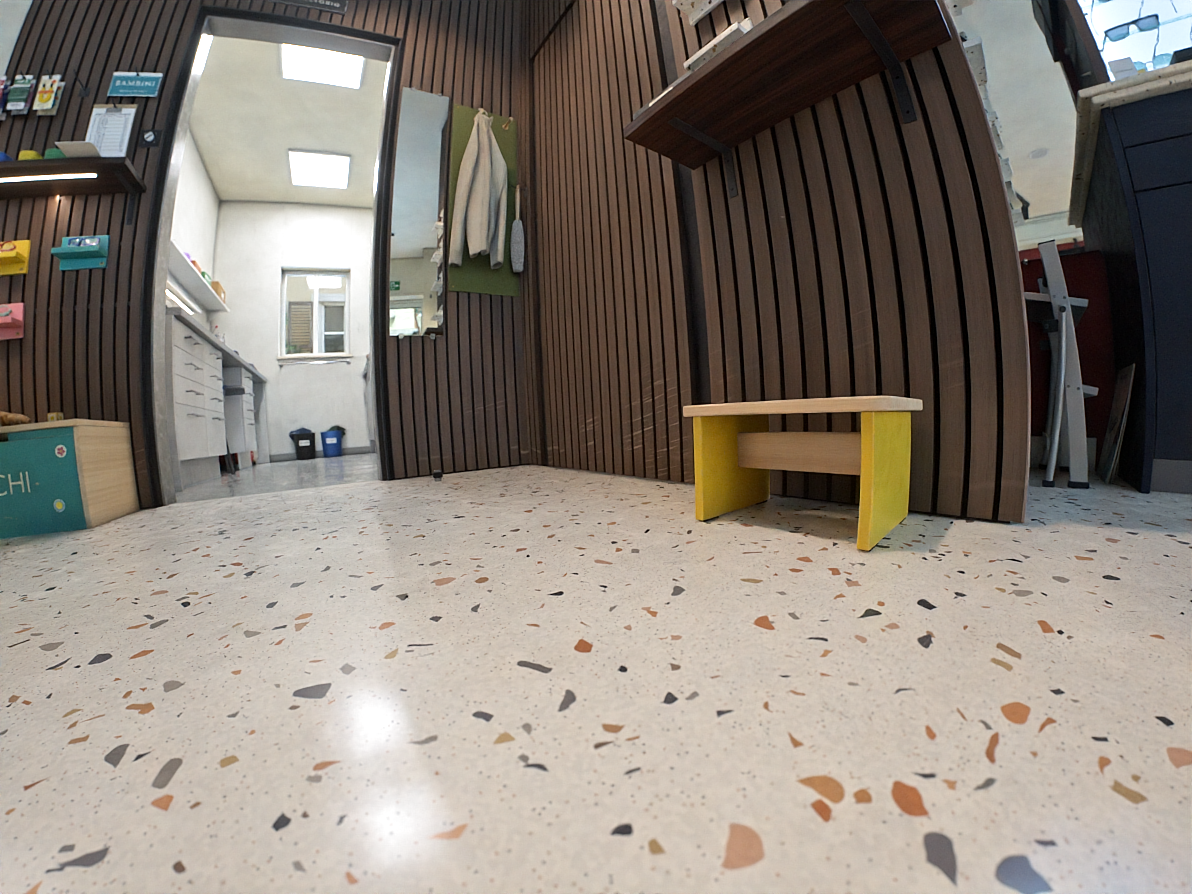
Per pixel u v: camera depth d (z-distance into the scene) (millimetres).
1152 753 93
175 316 1392
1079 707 140
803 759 171
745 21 653
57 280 732
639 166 1047
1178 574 219
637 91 997
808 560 458
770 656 273
